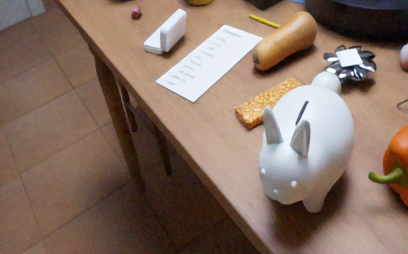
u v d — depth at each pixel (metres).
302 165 0.456
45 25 2.904
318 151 0.471
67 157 1.911
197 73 0.781
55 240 1.594
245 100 0.707
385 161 0.516
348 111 0.510
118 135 1.509
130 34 0.935
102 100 2.177
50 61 2.547
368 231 0.500
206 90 0.742
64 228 1.627
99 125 2.036
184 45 0.865
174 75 0.789
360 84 0.686
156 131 1.590
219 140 0.650
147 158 1.819
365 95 0.666
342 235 0.502
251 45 0.816
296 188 0.462
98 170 1.818
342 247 0.491
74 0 1.112
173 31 0.830
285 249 0.501
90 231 1.595
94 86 2.280
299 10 0.884
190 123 0.690
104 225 1.603
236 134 0.653
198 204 1.596
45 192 1.779
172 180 1.704
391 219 0.506
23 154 1.978
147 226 1.564
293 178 0.458
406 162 0.485
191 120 0.695
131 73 0.824
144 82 0.795
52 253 1.554
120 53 0.884
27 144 2.025
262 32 0.849
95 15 1.029
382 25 0.735
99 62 1.342
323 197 0.512
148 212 1.609
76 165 1.864
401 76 0.683
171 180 1.705
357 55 0.687
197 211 1.573
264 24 0.869
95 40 0.941
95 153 1.898
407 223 0.499
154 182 1.713
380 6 0.834
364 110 0.643
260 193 0.564
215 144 0.645
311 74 0.726
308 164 0.459
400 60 0.698
